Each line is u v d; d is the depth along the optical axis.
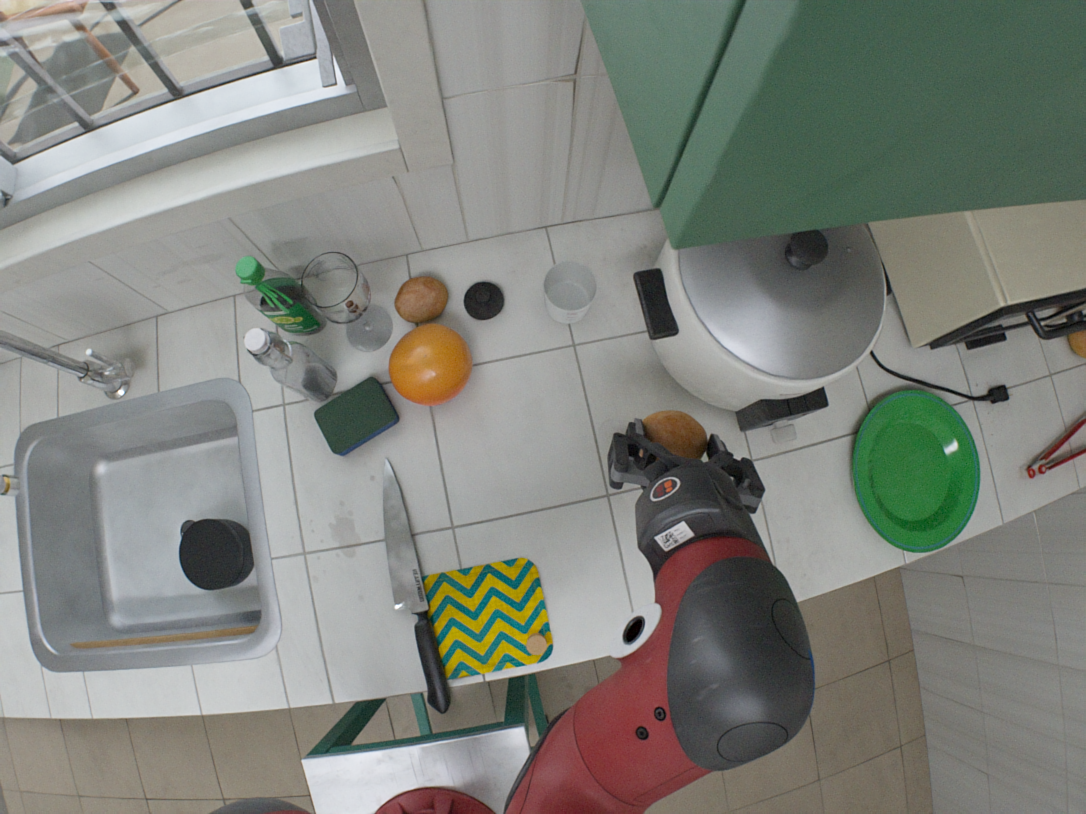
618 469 0.476
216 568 0.780
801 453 0.734
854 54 0.108
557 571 0.701
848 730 1.453
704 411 0.745
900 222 0.714
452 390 0.690
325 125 0.552
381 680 0.668
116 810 1.359
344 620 0.684
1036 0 0.089
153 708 0.648
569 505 0.719
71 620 0.735
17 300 0.606
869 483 0.707
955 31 0.101
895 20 0.097
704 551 0.343
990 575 1.159
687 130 0.164
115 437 0.807
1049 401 0.752
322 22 0.437
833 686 1.484
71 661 0.655
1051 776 0.916
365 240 0.727
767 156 0.149
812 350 0.556
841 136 0.143
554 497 0.720
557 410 0.744
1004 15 0.094
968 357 0.766
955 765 1.285
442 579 0.694
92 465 0.866
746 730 0.250
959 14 0.095
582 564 0.703
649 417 0.572
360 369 0.753
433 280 0.743
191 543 0.788
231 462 0.891
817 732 1.454
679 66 0.154
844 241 0.572
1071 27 0.097
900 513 0.713
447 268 0.785
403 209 0.676
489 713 1.473
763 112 0.128
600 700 0.319
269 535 0.705
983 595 1.187
